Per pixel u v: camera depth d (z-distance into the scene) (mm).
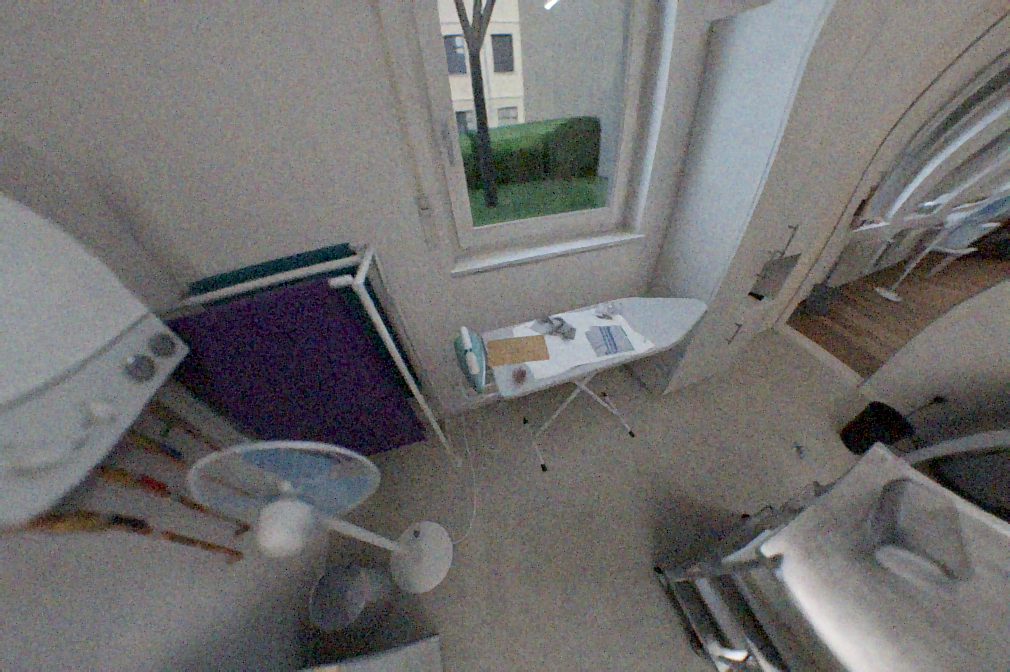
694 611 823
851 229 1977
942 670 346
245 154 680
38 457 296
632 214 1334
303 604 953
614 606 1001
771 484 1286
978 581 409
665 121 996
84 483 461
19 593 388
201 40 493
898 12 562
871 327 2141
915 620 376
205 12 470
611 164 1216
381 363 943
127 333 449
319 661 871
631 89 972
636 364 1962
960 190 2397
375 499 1425
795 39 578
